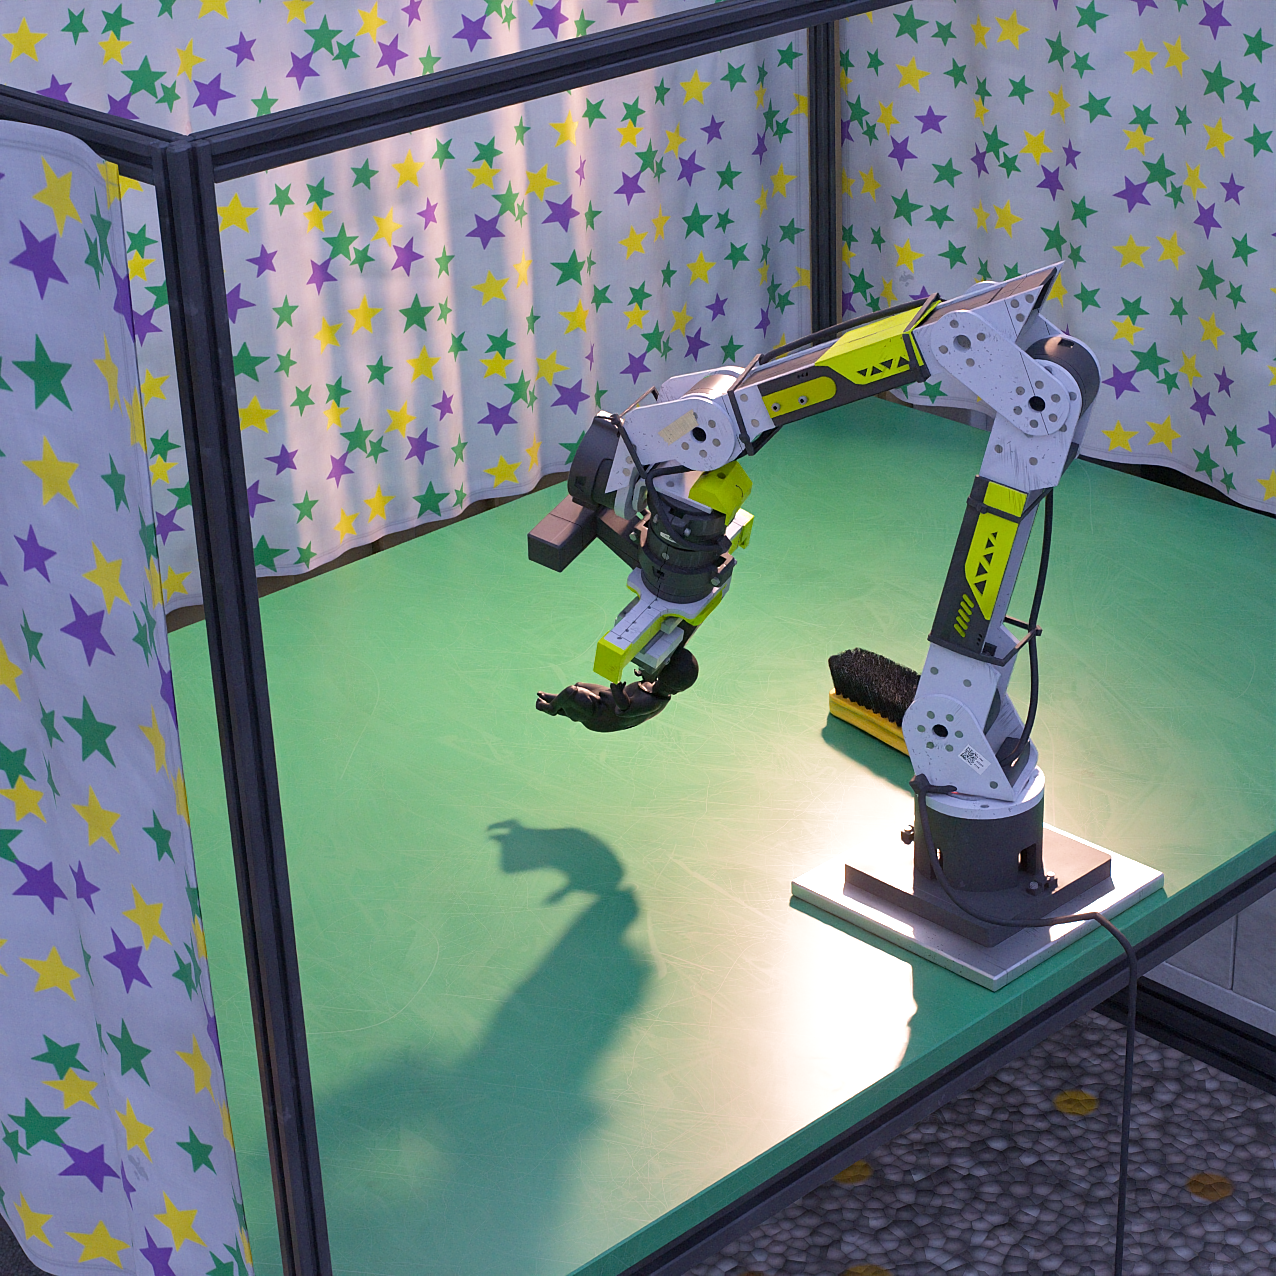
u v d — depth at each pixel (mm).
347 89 2449
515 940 1955
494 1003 1881
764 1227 2897
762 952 1928
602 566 2557
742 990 1884
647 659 2001
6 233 1271
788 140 2890
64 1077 1557
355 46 2437
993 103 2712
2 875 1503
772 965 1911
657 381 2830
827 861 2041
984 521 1826
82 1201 1596
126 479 1269
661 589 1983
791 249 2943
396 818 2127
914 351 1794
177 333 1229
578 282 2699
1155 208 2629
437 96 1276
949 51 2755
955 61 2756
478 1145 1730
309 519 2559
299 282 2474
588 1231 1646
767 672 2338
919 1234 2875
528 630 2434
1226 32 2475
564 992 1890
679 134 2770
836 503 2676
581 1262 1619
